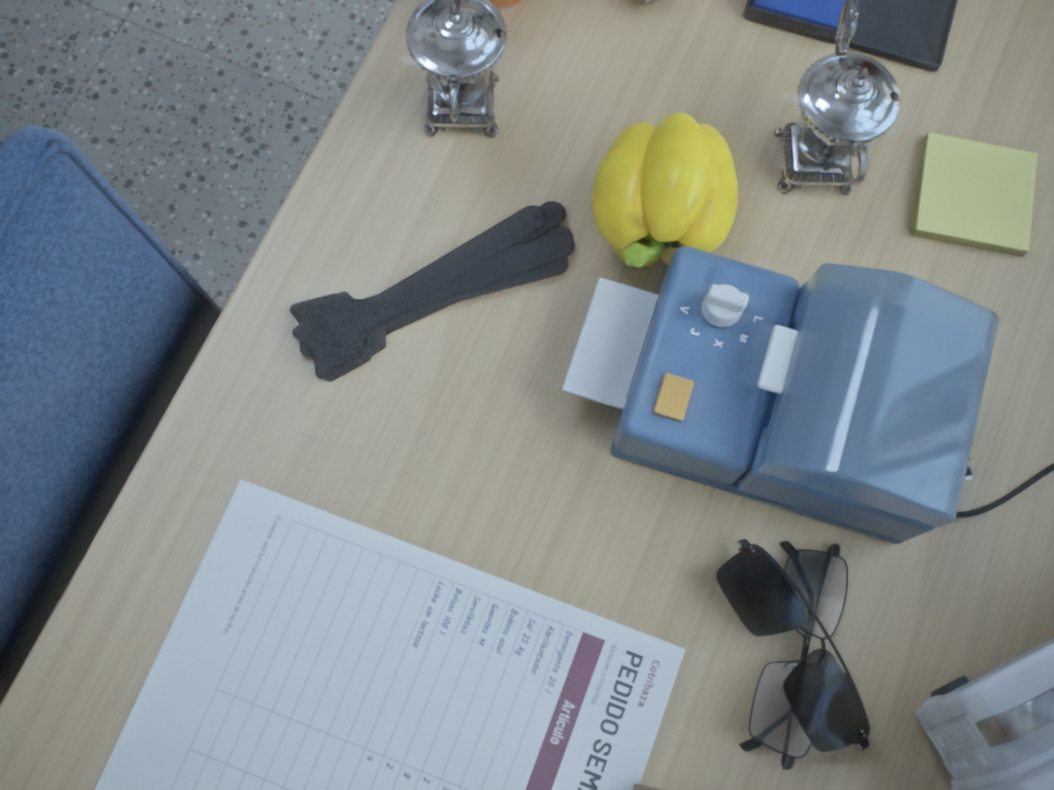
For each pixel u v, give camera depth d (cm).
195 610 68.3
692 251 68.1
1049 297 75.1
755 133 78.2
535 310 74.3
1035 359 73.8
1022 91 79.5
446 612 68.5
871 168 77.6
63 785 65.5
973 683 58.5
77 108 161.6
